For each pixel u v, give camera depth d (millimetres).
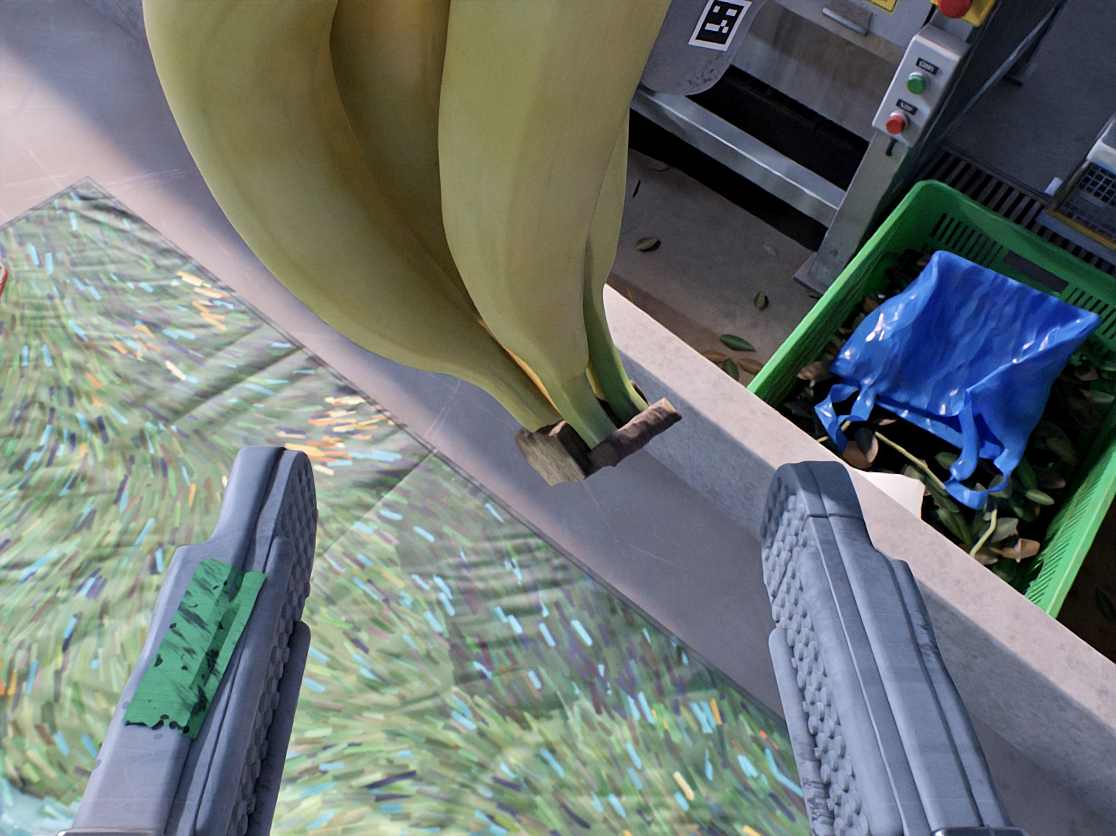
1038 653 463
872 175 1417
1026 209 1879
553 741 483
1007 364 1163
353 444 564
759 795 479
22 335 581
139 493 532
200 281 618
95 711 467
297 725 474
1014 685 475
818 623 141
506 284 209
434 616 512
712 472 548
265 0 166
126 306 601
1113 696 455
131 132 687
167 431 556
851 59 1378
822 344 1502
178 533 522
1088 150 1216
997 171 1860
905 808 117
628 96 175
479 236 200
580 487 566
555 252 205
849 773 132
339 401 579
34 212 635
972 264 1210
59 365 572
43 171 658
